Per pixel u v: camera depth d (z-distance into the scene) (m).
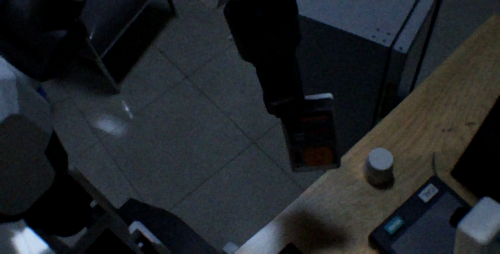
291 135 0.612
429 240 0.716
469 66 0.968
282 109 0.533
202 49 2.387
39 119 0.645
